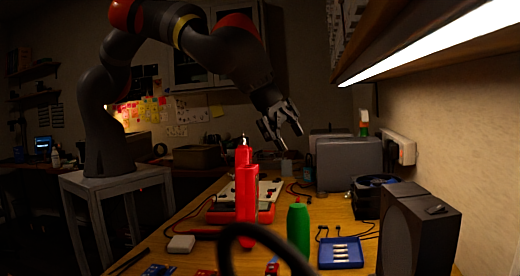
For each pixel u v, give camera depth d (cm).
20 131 295.0
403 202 33.6
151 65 251.4
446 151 50.6
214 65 73.8
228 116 245.6
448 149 49.6
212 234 66.3
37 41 274.2
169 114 254.4
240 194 55.3
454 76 44.5
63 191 118.9
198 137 252.4
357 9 26.6
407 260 31.3
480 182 36.5
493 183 32.5
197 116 249.9
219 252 8.0
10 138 299.6
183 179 260.0
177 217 77.3
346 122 230.1
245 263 52.9
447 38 12.4
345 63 46.1
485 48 25.1
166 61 230.1
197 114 249.8
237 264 52.7
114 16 82.8
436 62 41.8
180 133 254.6
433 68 52.5
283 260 6.7
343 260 49.5
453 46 26.1
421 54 18.7
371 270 46.2
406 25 14.7
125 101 260.3
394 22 17.1
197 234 66.5
